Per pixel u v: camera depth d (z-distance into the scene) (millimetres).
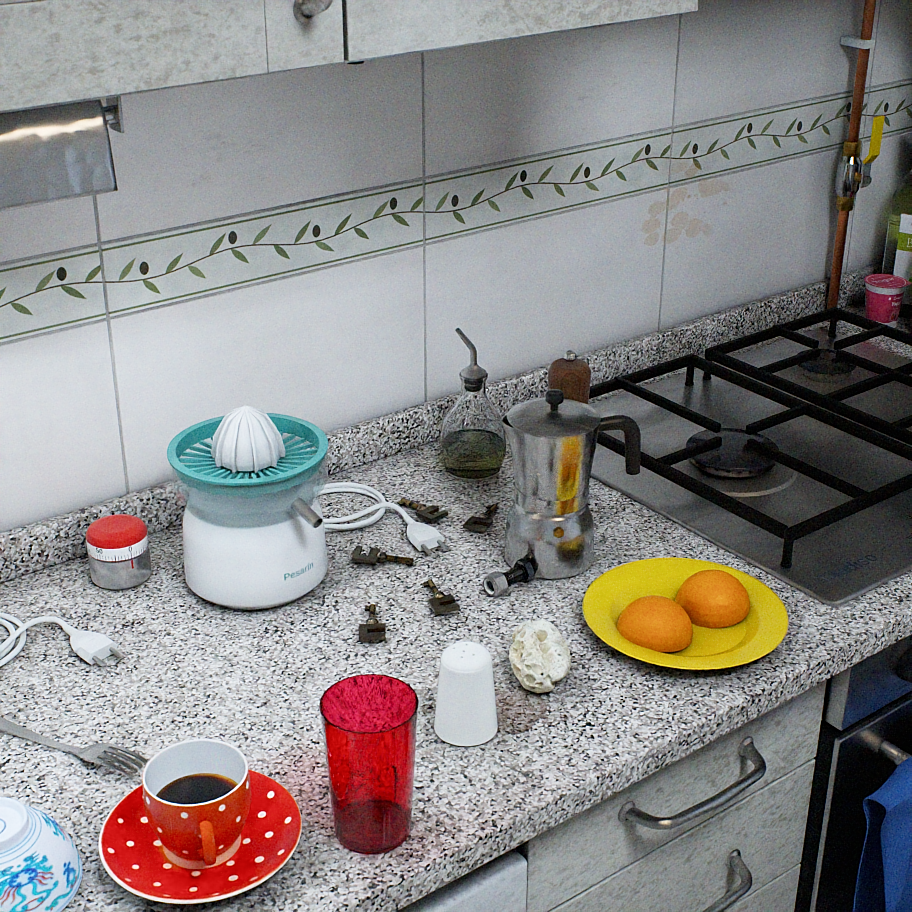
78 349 1460
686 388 1916
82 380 1475
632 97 1803
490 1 1210
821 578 1482
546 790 1192
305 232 1577
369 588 1475
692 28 1824
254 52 1093
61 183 1189
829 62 2008
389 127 1595
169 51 1051
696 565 1485
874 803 1493
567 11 1264
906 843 1487
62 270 1418
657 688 1320
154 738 1253
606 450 1749
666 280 1964
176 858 1101
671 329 1988
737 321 2061
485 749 1240
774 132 1990
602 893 1350
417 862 1115
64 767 1218
